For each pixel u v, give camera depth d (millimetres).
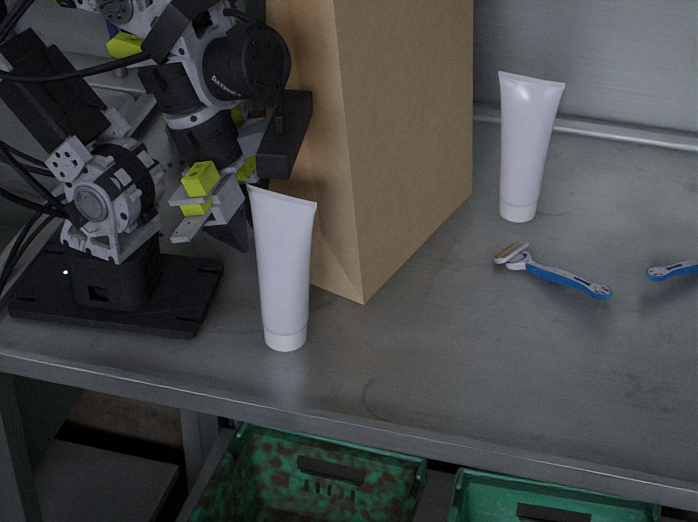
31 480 1442
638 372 1285
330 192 1315
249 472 1937
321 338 1324
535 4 1587
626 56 1596
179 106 1142
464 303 1373
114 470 2190
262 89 1093
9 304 1342
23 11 1103
